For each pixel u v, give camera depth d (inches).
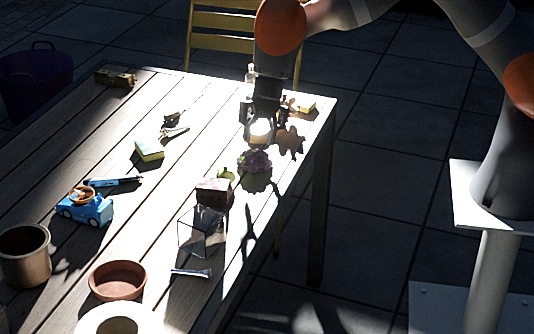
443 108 144.23
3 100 135.20
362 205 117.05
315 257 97.89
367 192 120.05
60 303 58.00
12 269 57.31
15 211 67.36
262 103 72.10
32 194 69.62
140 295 58.32
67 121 81.25
